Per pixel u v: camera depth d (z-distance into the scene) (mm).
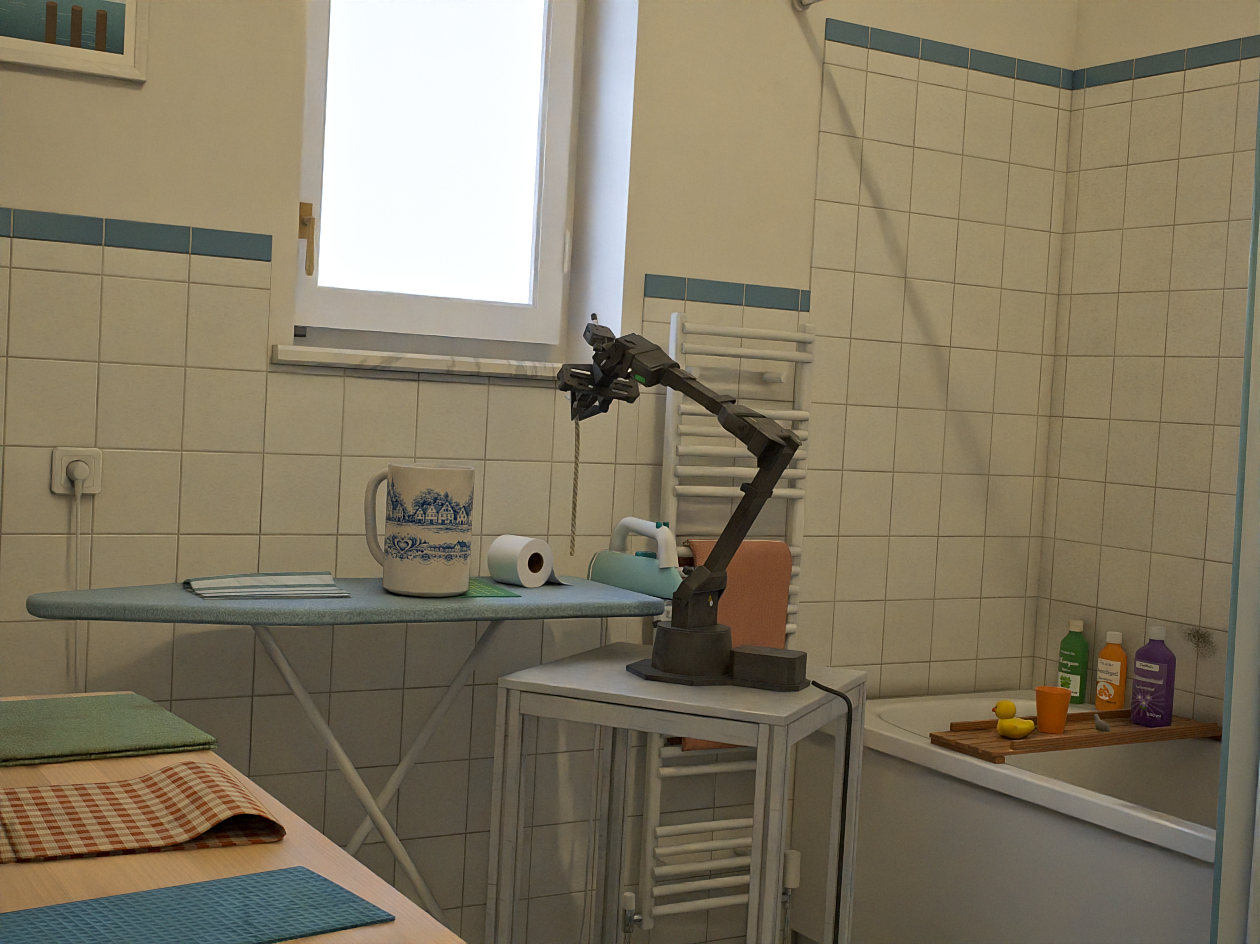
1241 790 2406
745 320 3466
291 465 2962
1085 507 3853
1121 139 3784
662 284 3349
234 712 2938
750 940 2396
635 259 3322
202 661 2901
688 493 3300
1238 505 2399
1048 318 3933
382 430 3050
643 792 3414
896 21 3634
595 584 3055
